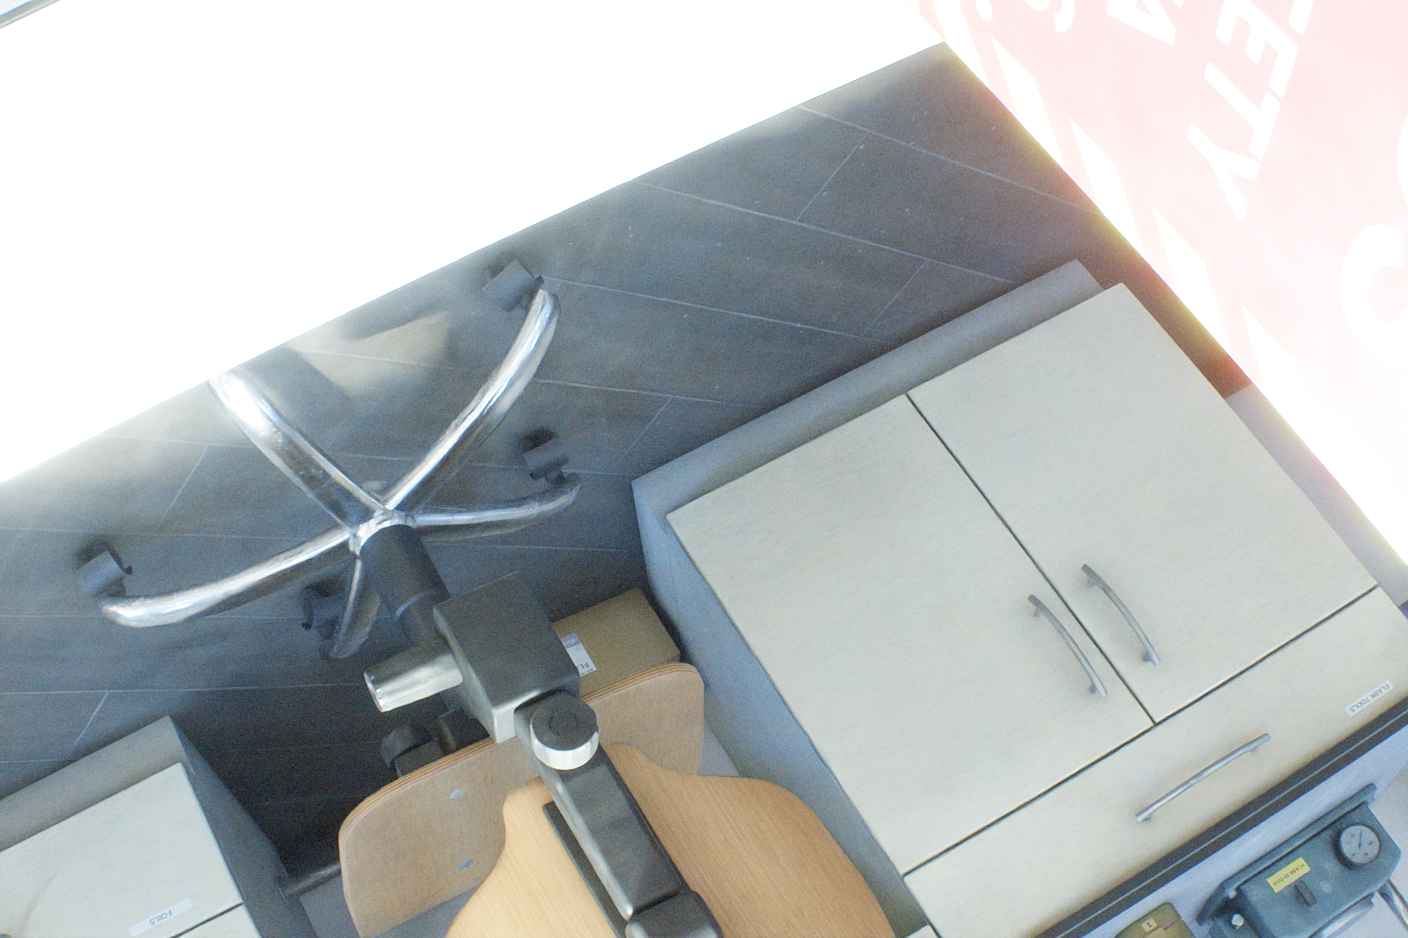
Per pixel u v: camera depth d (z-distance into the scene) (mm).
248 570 1879
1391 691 2099
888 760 2097
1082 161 560
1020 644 2167
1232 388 3086
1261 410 3074
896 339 2467
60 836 2095
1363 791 2254
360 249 567
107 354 541
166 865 2070
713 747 2798
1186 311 2897
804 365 2393
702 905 1398
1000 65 580
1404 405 459
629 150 598
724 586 2234
